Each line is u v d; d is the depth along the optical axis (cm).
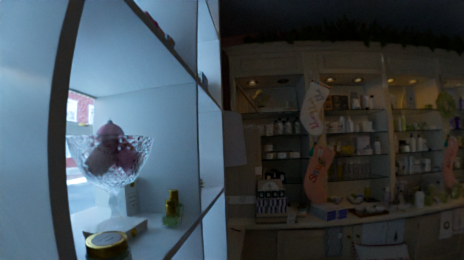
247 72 166.4
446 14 119.0
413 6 124.6
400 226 119.2
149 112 49.7
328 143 161.3
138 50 29.9
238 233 121.5
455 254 106.3
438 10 118.1
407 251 109.0
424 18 135.7
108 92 49.7
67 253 11.1
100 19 20.5
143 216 44.9
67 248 11.2
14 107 11.7
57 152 11.5
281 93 195.1
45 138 10.7
